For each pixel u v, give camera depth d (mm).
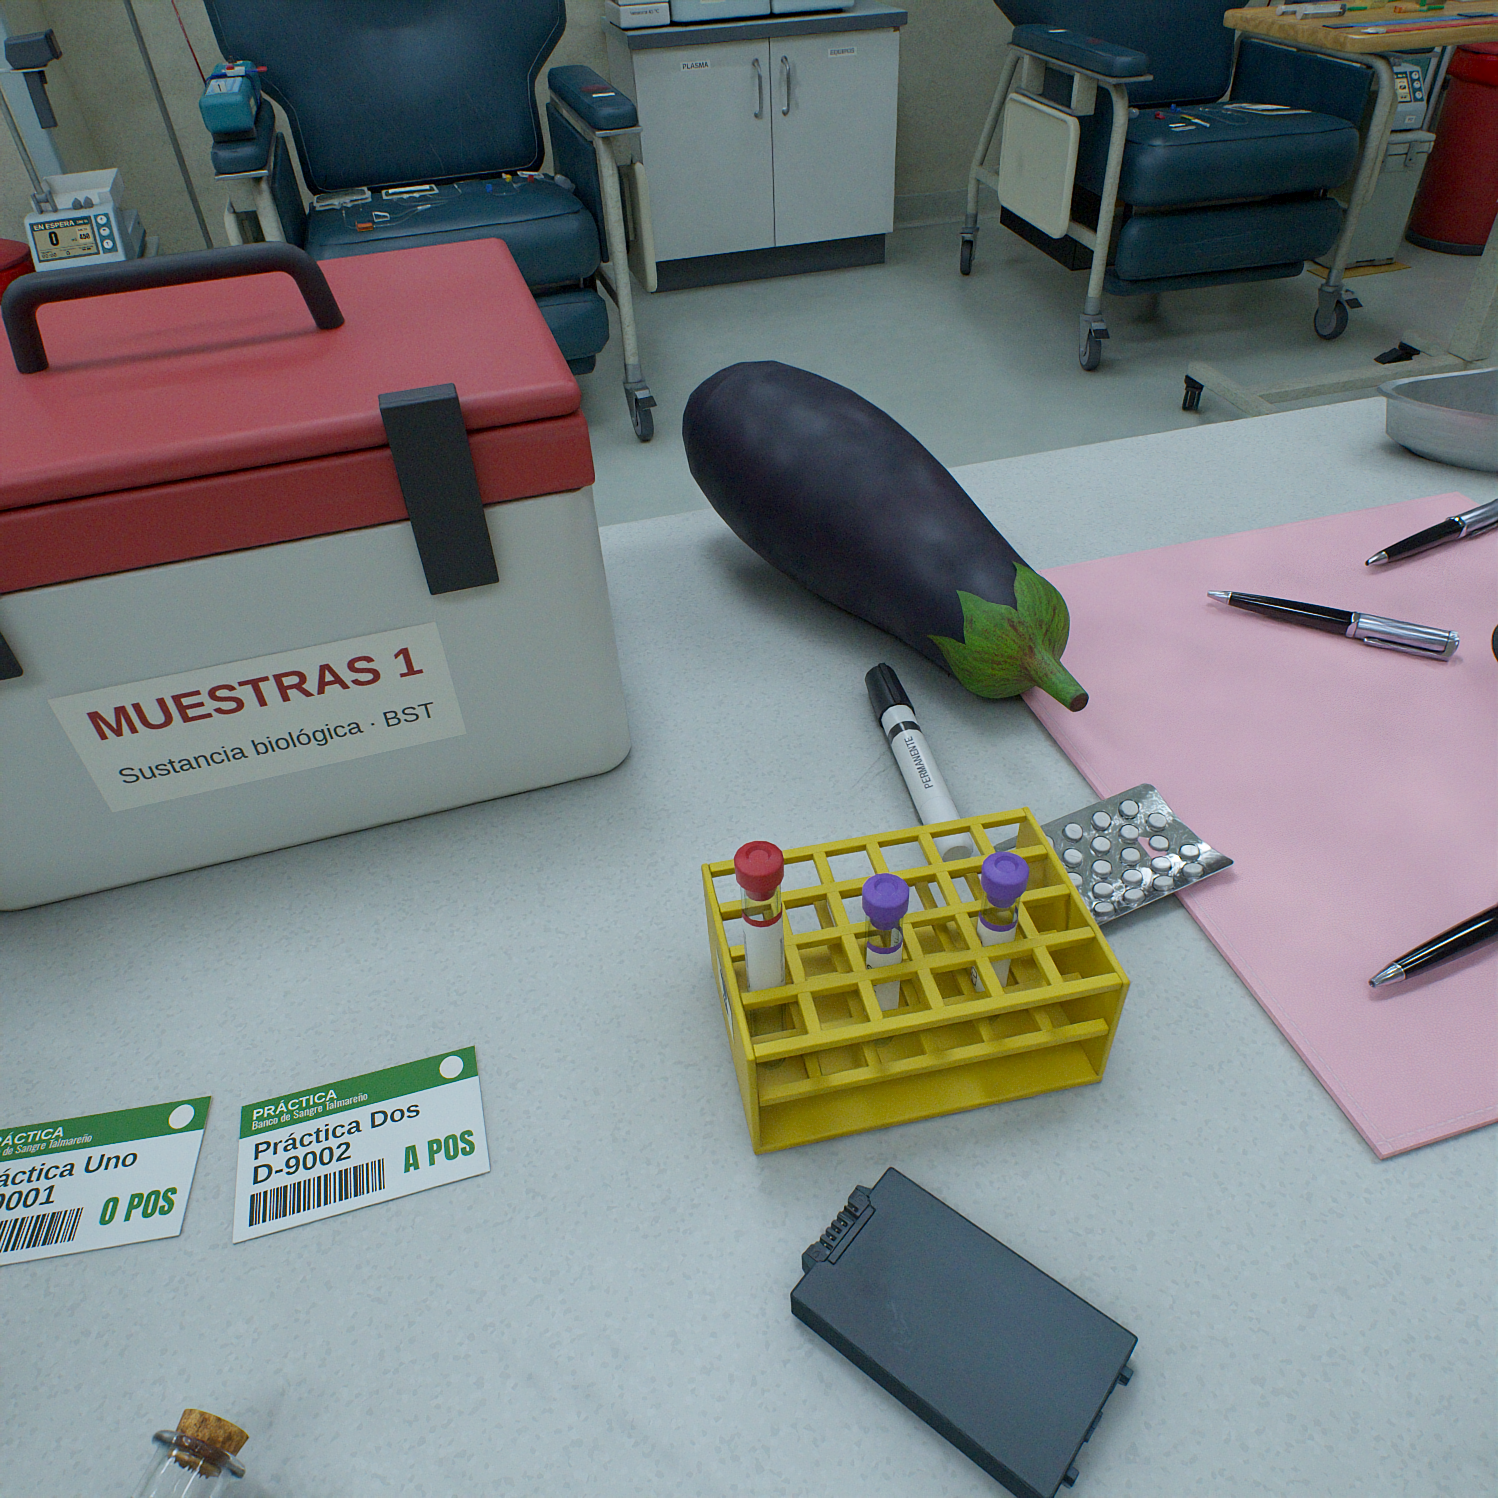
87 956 459
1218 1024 411
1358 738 526
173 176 3206
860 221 3389
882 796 514
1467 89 3186
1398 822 482
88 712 429
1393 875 458
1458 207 3337
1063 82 2718
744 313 3247
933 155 3756
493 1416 318
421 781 500
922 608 546
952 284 3372
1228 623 604
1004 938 372
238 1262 356
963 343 2990
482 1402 321
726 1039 415
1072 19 2829
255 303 498
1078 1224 355
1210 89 2981
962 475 760
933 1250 337
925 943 441
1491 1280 335
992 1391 306
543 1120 392
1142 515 707
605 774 535
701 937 454
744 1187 369
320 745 471
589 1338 334
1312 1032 402
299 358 441
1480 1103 377
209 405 407
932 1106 385
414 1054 415
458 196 2324
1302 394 2439
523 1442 313
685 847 494
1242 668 572
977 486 747
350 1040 422
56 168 2762
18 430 398
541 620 467
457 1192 372
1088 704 555
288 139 3227
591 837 501
